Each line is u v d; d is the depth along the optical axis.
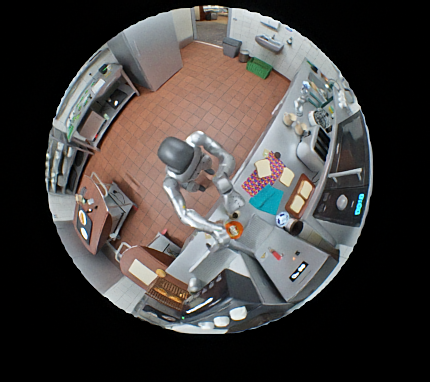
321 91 0.742
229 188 0.533
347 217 0.188
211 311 0.259
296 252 0.454
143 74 1.460
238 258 0.724
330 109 0.936
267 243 0.751
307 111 0.946
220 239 0.538
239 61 1.992
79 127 1.245
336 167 0.351
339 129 0.392
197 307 0.318
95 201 1.009
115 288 0.821
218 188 0.532
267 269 0.547
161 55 1.353
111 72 1.095
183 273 0.811
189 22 1.384
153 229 1.716
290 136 0.917
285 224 0.785
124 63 1.282
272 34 1.051
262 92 1.935
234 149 1.827
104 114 1.721
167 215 1.739
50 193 0.688
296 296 0.222
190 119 1.881
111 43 0.601
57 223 0.593
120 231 1.706
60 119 0.786
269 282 0.471
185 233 1.711
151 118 1.894
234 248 0.834
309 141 0.744
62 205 1.076
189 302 0.396
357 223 0.122
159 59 1.397
